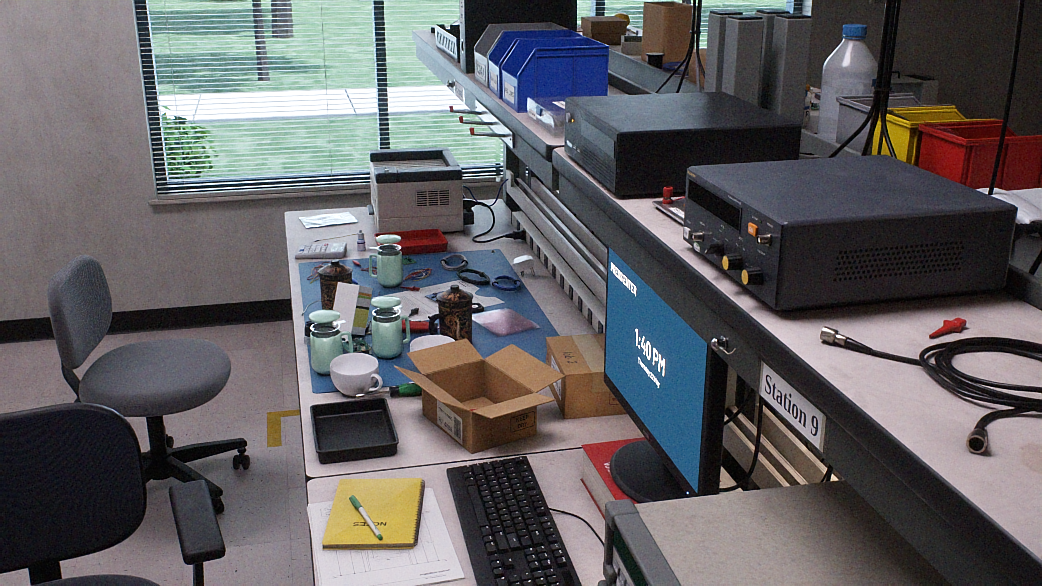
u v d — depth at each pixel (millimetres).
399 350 2447
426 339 2414
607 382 1972
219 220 4668
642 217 1429
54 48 4286
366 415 2181
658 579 1033
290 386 4217
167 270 4690
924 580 1036
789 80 1832
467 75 2594
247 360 4455
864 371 961
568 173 1730
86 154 4450
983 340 1010
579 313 2731
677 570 1051
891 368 968
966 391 903
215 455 3691
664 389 1673
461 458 2019
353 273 3016
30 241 4516
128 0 4289
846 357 991
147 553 3136
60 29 4268
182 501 1927
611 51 2847
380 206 3309
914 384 936
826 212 1078
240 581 3008
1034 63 5333
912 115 1681
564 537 1769
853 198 1129
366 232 3396
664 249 1319
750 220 1113
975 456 814
